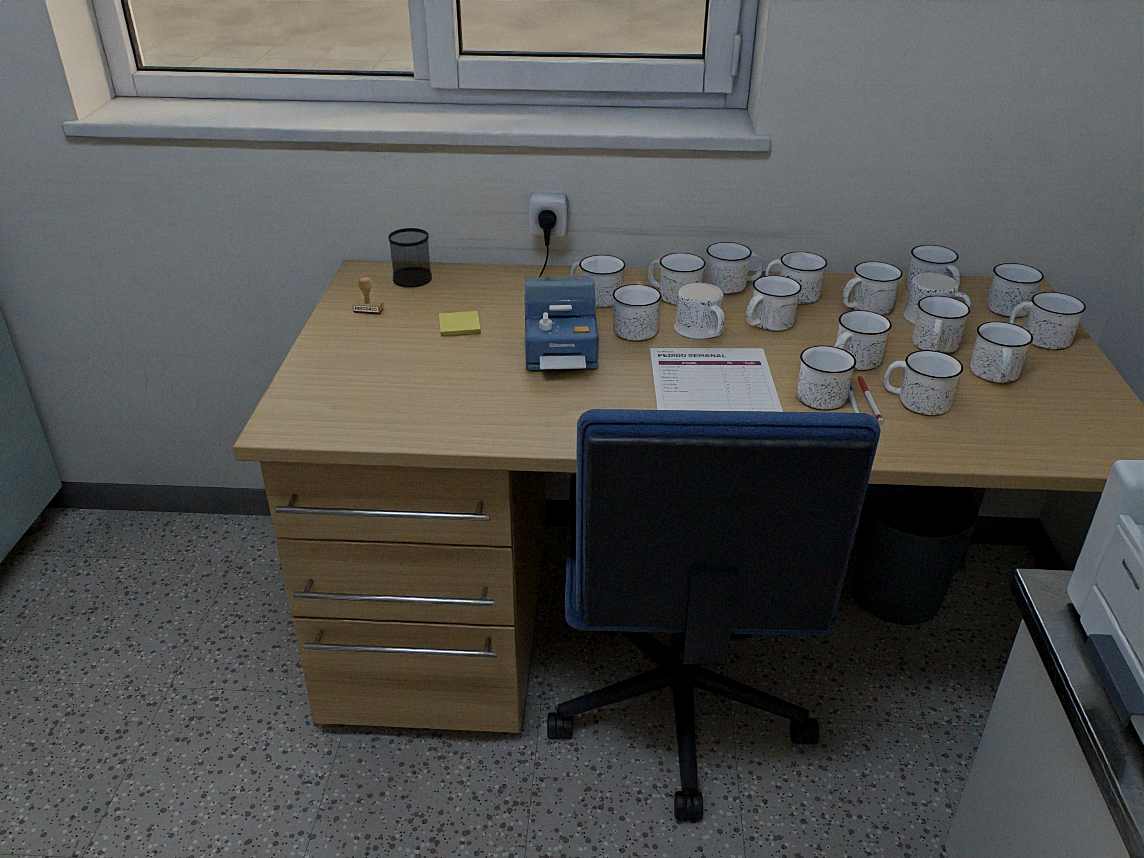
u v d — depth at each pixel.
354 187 2.143
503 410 1.692
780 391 1.743
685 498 1.459
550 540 2.568
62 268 2.294
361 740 2.046
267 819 1.896
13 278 2.316
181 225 2.217
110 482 2.635
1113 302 2.178
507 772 1.982
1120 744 1.160
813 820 1.894
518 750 2.026
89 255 2.272
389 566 1.778
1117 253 2.123
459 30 2.134
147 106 2.185
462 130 2.053
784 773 1.981
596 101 2.185
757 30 2.062
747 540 1.509
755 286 1.924
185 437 2.539
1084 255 2.130
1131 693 1.140
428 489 1.677
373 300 2.034
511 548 1.741
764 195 2.098
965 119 1.989
